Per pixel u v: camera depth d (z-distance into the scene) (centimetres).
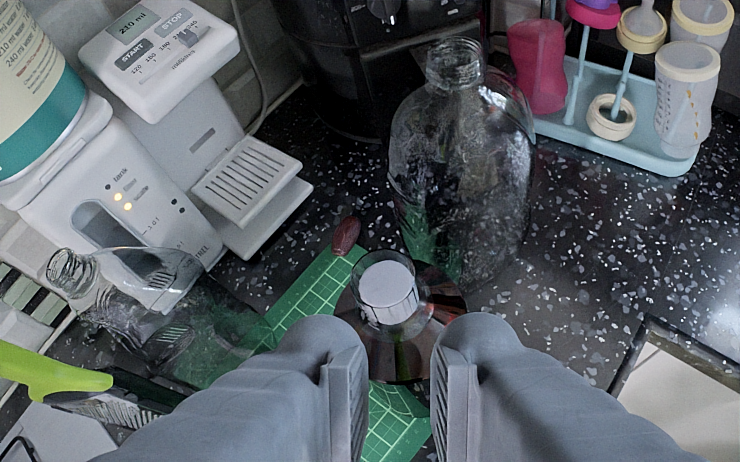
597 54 58.3
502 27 62.9
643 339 40.1
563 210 49.2
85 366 50.6
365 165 58.1
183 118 48.2
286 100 68.2
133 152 37.6
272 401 9.6
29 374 26.3
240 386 10.9
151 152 47.0
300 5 42.3
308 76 53.4
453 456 11.7
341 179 57.7
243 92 62.3
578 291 44.1
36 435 46.0
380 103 49.2
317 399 11.9
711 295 40.4
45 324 52.5
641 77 54.4
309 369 13.0
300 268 52.0
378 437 40.5
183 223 46.3
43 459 44.2
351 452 12.0
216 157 55.1
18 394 50.2
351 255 51.3
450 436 11.7
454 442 11.7
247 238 53.5
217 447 7.1
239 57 58.6
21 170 30.8
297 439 9.8
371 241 52.1
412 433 40.1
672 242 44.4
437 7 40.8
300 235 54.4
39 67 28.8
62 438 45.3
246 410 9.0
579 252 46.2
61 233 35.2
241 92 62.0
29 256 46.6
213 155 54.4
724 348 37.4
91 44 34.8
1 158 29.2
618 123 48.1
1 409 49.4
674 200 46.9
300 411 10.7
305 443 10.9
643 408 61.3
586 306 43.1
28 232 45.4
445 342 14.4
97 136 34.7
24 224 44.7
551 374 11.0
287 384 11.1
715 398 44.9
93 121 33.1
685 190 47.2
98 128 33.7
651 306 41.5
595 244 46.3
